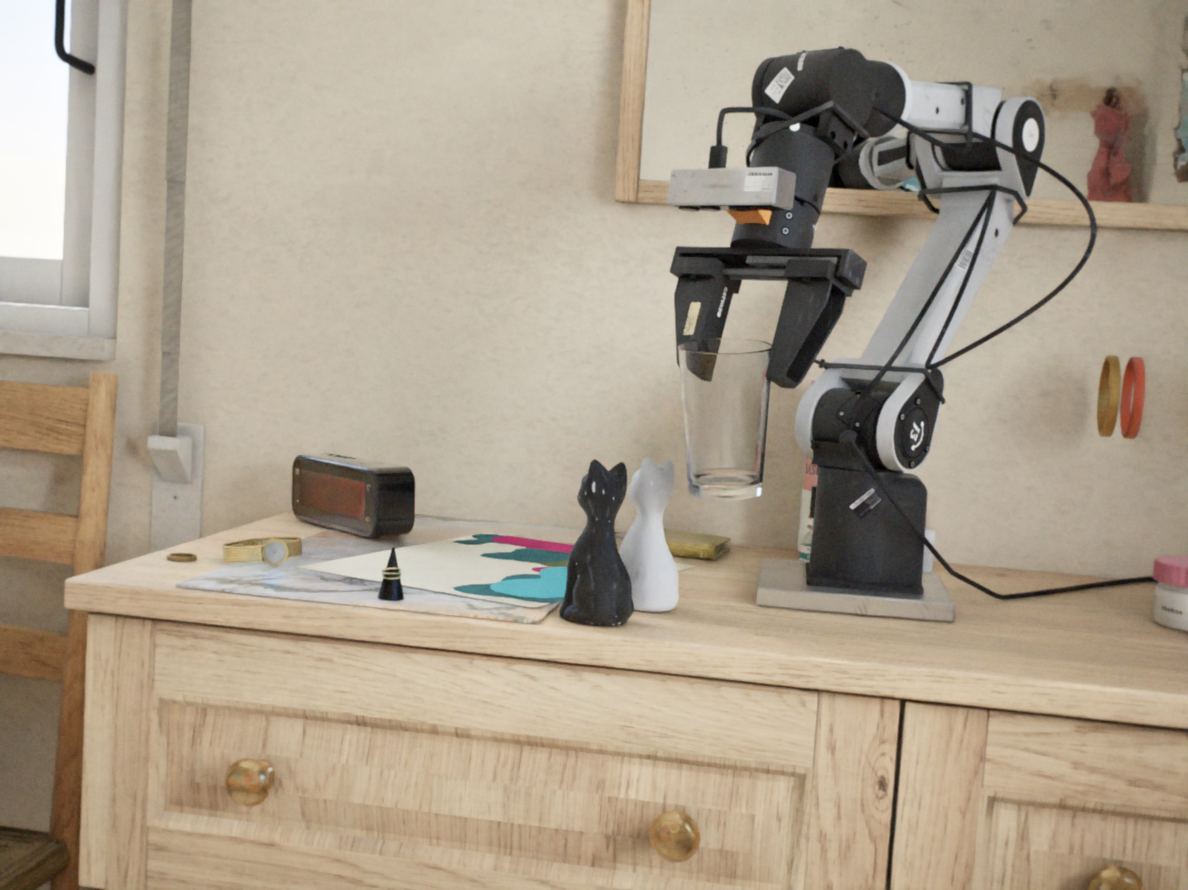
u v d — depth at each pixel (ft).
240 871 3.740
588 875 3.582
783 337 3.547
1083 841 3.366
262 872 3.729
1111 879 3.248
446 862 3.640
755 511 4.978
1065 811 3.382
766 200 3.443
